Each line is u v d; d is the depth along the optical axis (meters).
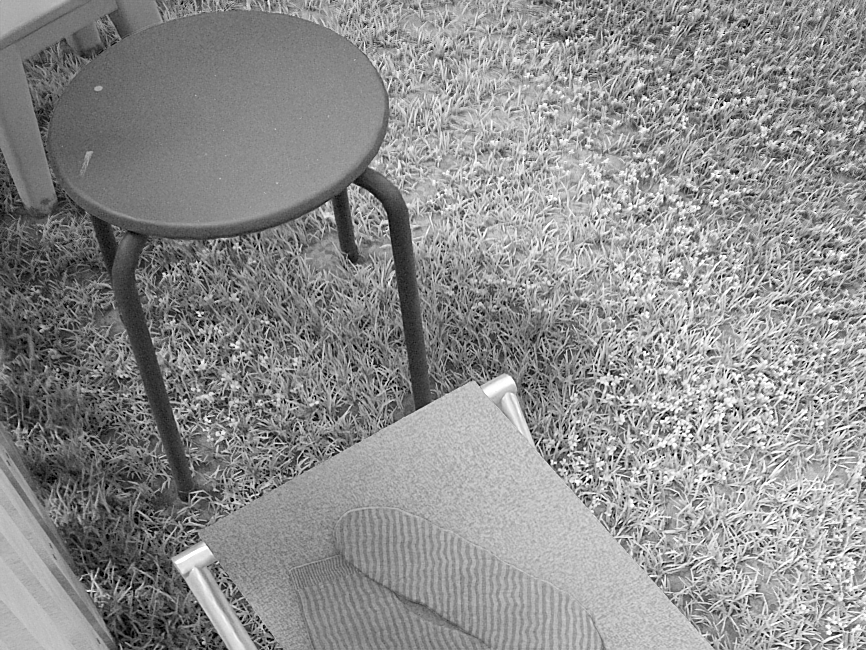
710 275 1.517
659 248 1.533
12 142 1.423
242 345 1.458
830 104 1.612
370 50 1.670
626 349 1.458
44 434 1.398
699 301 1.501
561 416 1.420
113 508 1.364
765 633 1.325
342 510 0.888
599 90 1.622
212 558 0.883
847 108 1.638
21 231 1.527
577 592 0.868
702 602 1.340
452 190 1.566
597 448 1.418
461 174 1.573
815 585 1.358
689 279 1.489
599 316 1.491
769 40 1.652
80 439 1.382
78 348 1.472
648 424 1.425
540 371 1.460
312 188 1.000
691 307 1.476
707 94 1.609
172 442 1.275
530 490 0.897
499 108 1.622
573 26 1.654
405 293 1.180
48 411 1.377
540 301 1.499
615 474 1.406
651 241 1.536
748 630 1.331
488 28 1.683
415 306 1.203
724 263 1.514
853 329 1.468
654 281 1.483
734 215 1.556
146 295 1.502
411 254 1.129
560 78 1.630
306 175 1.006
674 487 1.400
